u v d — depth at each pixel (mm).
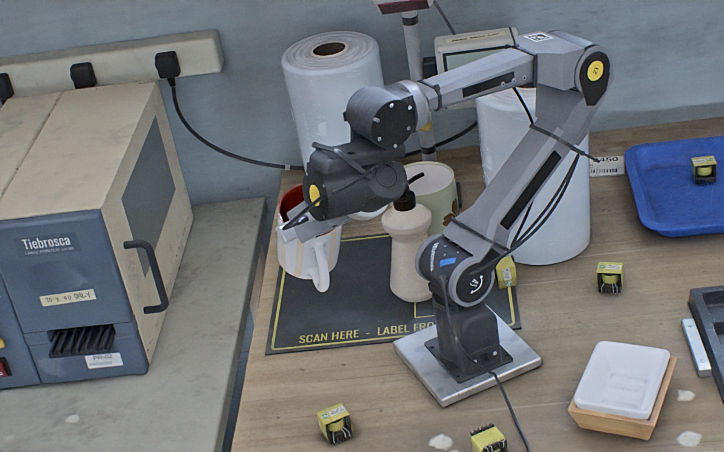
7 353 1617
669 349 1440
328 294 1650
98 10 1882
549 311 1542
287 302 1649
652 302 1525
